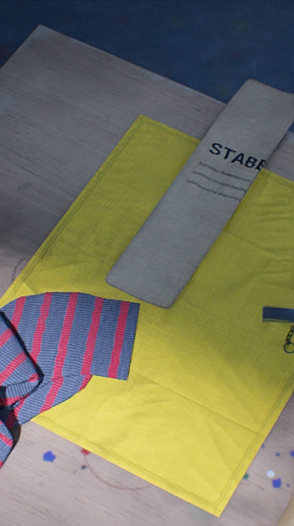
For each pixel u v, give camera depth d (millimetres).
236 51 2312
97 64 1225
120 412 1016
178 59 2299
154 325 1061
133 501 975
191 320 1064
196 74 2279
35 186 1142
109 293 1079
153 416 1015
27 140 1172
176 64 2293
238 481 983
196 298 1076
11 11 2366
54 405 1016
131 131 1177
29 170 1152
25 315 1061
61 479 984
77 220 1120
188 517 967
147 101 1199
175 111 1193
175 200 1129
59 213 1126
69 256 1099
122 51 2309
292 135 1178
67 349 1038
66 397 1020
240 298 1077
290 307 1072
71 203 1132
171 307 1071
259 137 1168
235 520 966
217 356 1046
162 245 1102
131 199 1134
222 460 993
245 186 1132
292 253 1103
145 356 1045
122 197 1135
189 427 1009
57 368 1030
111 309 1066
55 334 1046
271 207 1130
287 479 986
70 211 1126
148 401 1022
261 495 978
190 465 991
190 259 1090
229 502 975
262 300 1076
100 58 1230
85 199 1133
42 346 1041
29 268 1092
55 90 1206
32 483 982
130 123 1184
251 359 1044
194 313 1068
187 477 985
